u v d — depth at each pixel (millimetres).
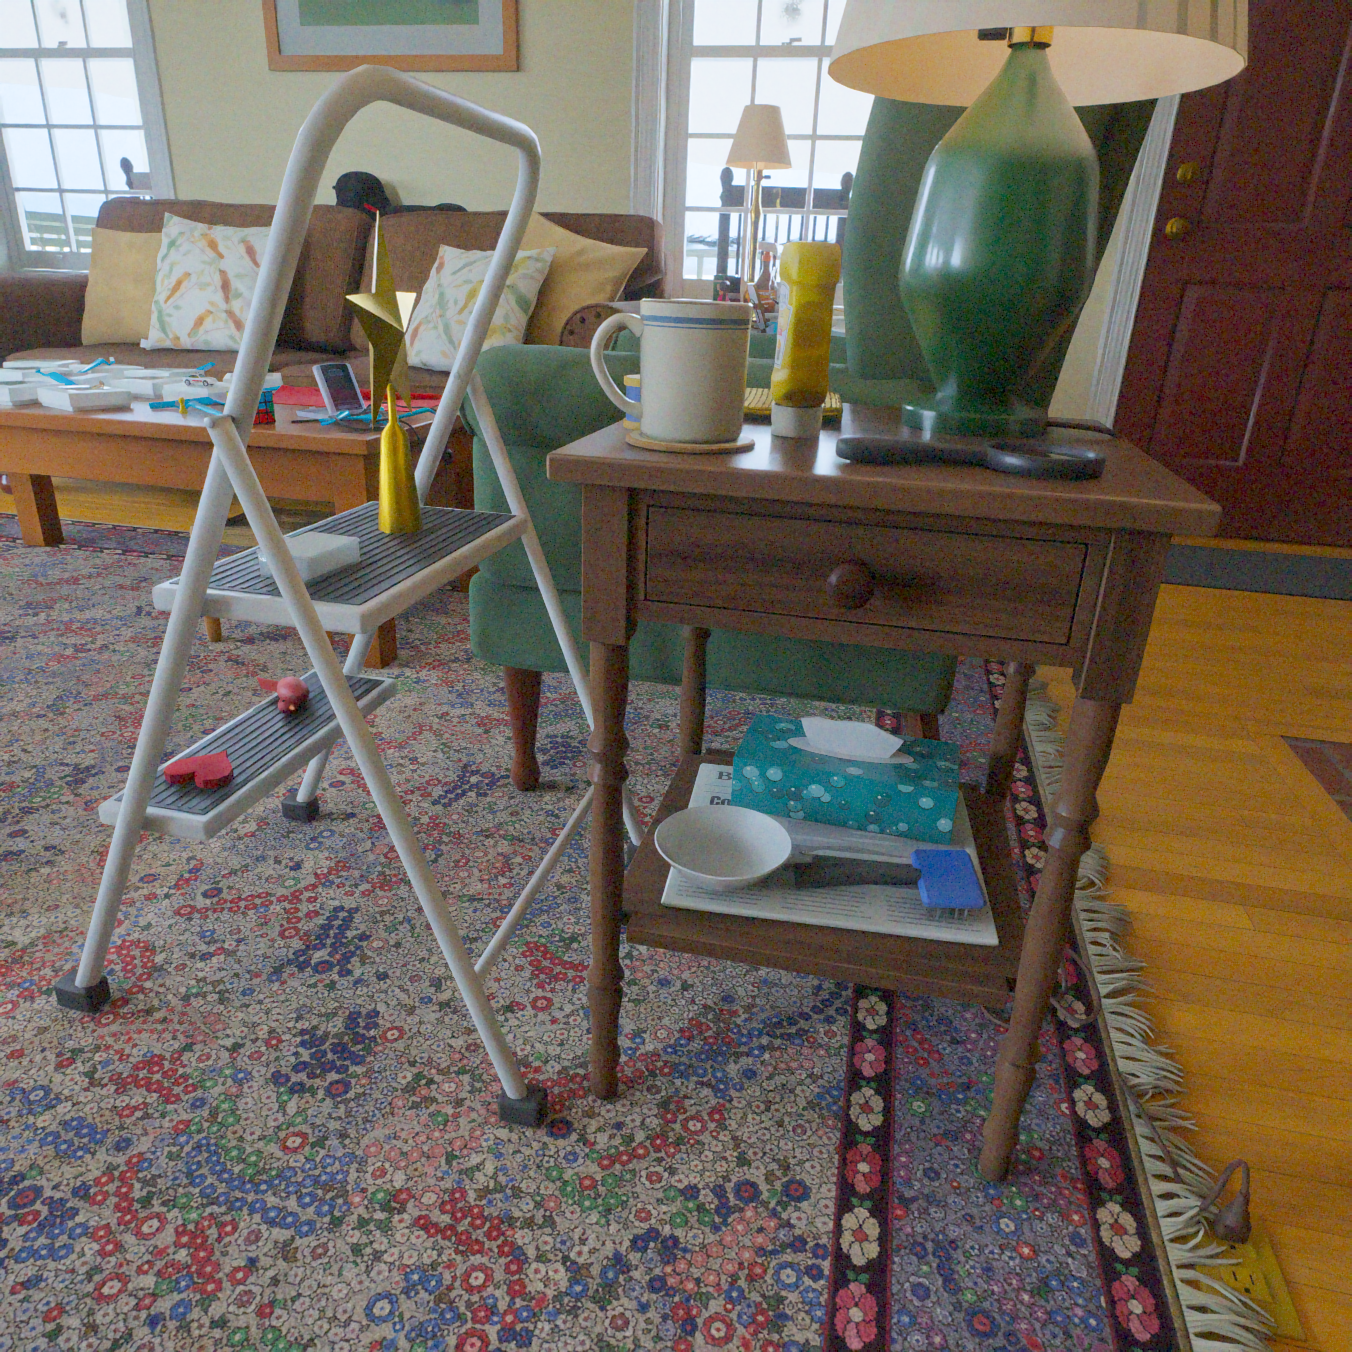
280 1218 801
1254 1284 782
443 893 1228
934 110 978
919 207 815
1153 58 845
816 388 759
